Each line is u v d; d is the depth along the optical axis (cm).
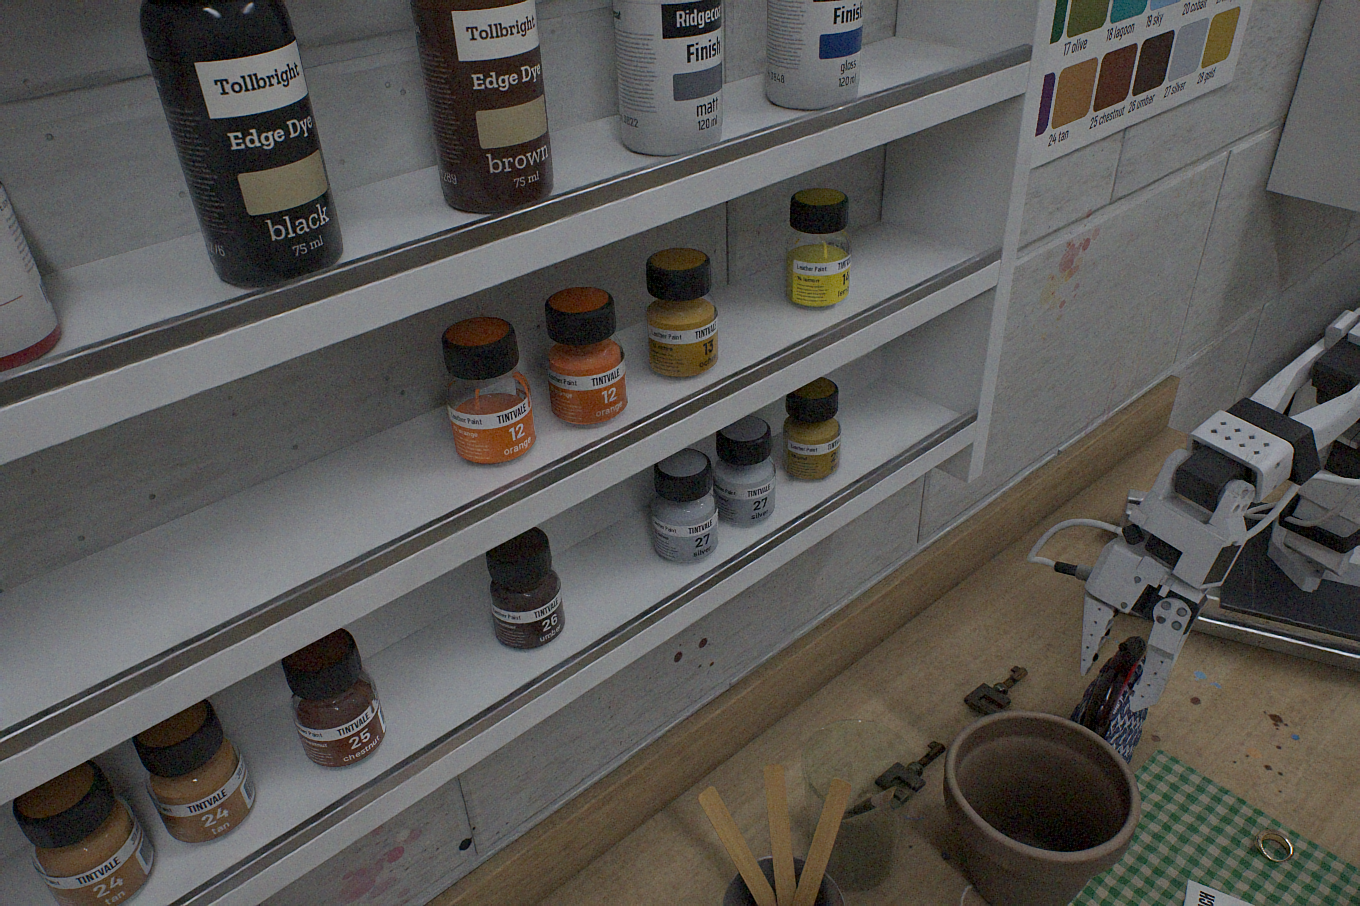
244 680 46.0
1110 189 85.6
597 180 40.9
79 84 33.9
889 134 48.2
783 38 46.2
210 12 29.0
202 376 31.1
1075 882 62.1
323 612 37.7
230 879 39.9
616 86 48.0
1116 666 70.1
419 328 46.2
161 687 34.5
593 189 38.0
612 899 68.9
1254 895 67.3
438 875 62.9
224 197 31.7
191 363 30.7
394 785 43.8
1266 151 103.9
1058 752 67.9
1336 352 69.7
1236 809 72.7
